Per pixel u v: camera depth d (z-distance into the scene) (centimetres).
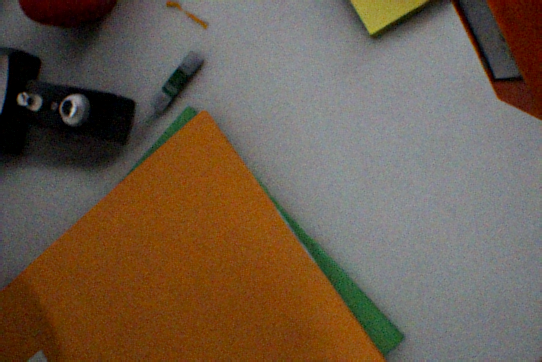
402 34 49.0
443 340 46.4
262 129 51.9
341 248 49.3
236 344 49.6
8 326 56.5
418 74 48.4
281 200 51.0
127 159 55.6
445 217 47.1
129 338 52.5
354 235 49.0
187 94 54.2
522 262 45.1
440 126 47.6
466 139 47.0
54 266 55.3
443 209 47.2
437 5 48.3
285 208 50.7
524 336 44.7
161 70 55.2
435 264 47.0
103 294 53.5
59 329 54.7
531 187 45.3
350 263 49.0
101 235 54.0
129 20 56.6
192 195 51.6
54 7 51.9
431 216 47.4
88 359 53.6
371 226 48.7
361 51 49.9
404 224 48.0
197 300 50.9
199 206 51.4
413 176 48.0
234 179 50.6
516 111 46.0
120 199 53.7
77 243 54.7
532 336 44.5
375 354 46.3
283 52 51.9
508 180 45.9
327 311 47.6
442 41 48.0
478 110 46.9
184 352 50.9
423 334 46.9
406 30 48.9
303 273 48.4
